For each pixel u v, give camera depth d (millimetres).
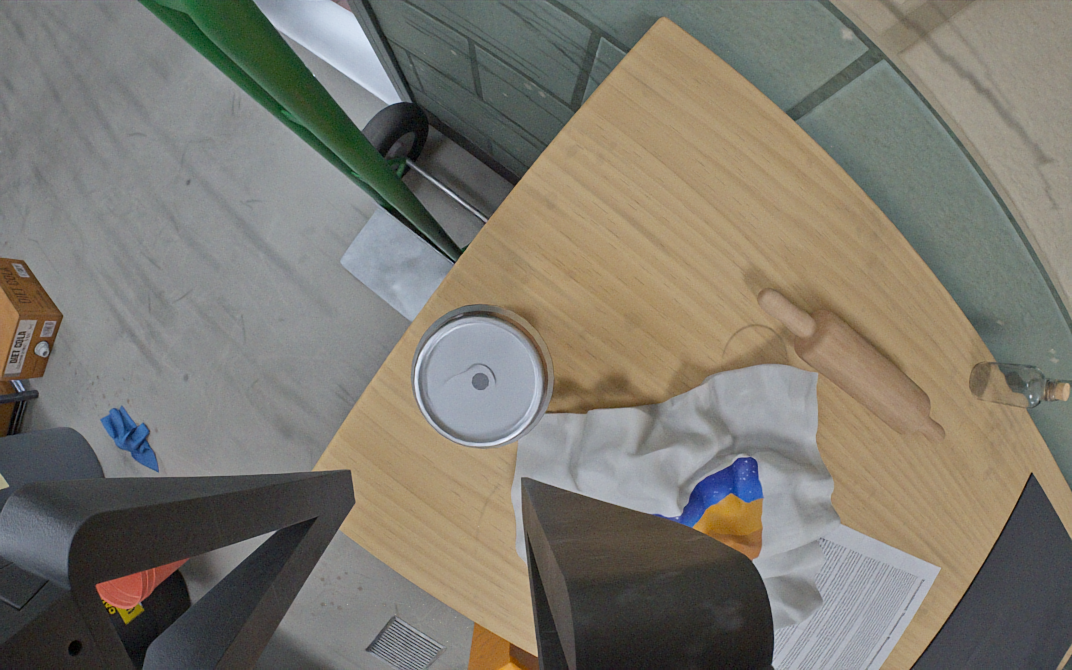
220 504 61
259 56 159
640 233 311
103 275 1109
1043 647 356
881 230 325
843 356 280
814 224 320
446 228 1189
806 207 320
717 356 315
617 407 311
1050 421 337
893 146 277
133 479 55
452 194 1057
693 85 313
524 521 99
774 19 261
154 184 1122
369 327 1178
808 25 245
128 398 1120
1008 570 342
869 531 327
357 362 1176
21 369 970
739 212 316
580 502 75
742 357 316
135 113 1110
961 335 333
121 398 1117
